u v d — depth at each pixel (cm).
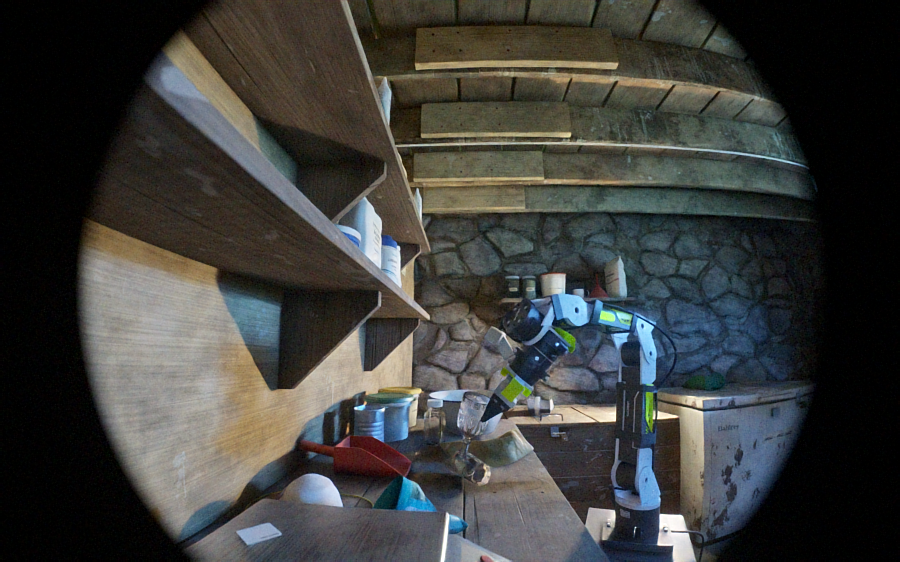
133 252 33.5
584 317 59.3
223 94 47.6
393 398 99.5
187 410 41.4
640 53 109.1
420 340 243.6
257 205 27.0
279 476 63.8
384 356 124.8
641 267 248.0
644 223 255.0
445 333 244.0
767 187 180.3
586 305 60.8
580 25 108.1
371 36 114.6
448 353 239.9
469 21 109.0
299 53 43.9
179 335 40.8
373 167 73.5
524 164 183.5
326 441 88.6
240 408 53.3
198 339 44.4
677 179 183.1
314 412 82.1
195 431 42.5
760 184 180.8
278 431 64.8
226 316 50.8
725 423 159.7
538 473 70.9
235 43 40.5
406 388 125.8
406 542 28.0
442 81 138.4
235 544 24.8
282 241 36.5
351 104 55.4
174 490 36.8
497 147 187.4
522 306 56.7
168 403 38.1
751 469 153.7
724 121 146.8
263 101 53.0
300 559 24.2
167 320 38.8
